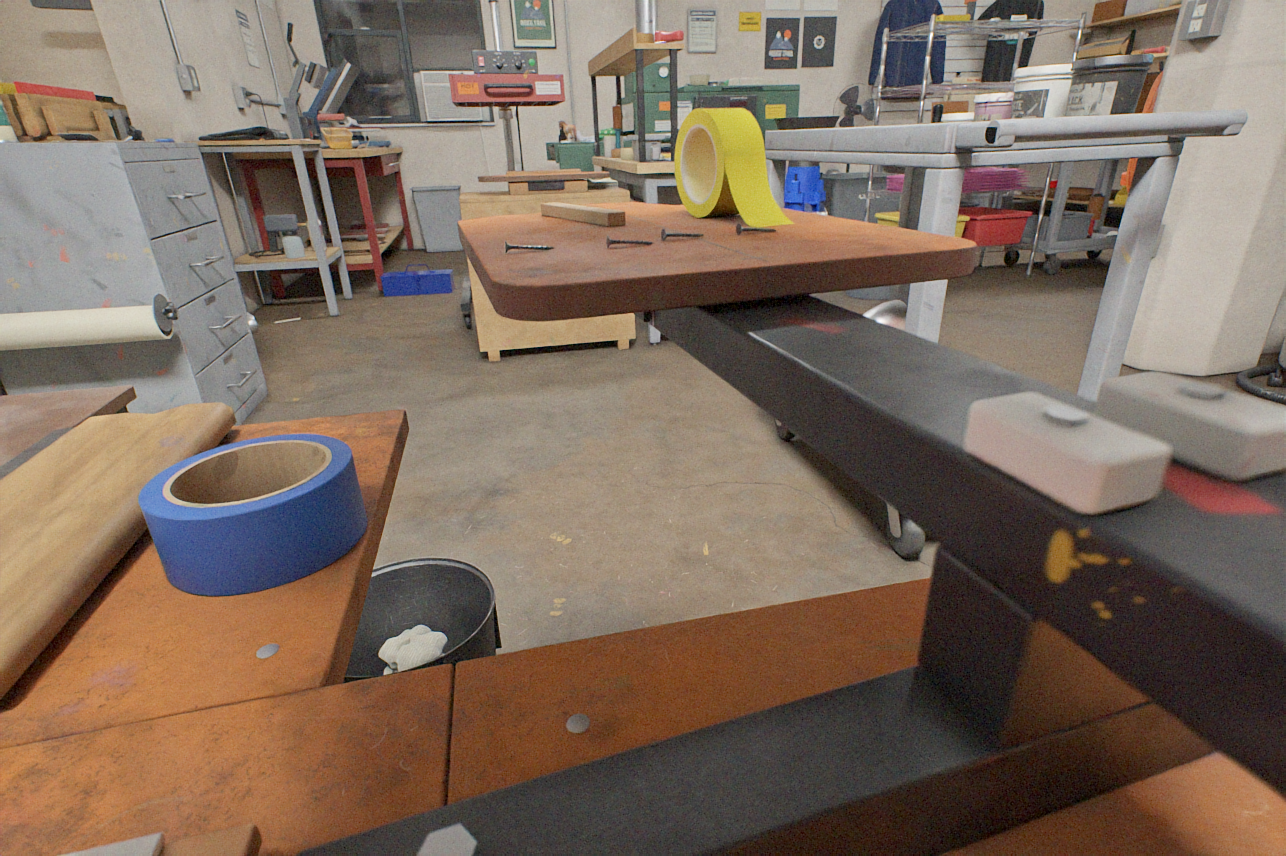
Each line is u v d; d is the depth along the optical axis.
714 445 1.957
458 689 0.289
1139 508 0.172
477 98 2.746
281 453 0.419
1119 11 5.845
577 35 5.430
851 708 0.223
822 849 0.196
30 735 0.275
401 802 0.241
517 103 3.181
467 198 2.505
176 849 0.210
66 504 0.397
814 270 0.378
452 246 5.564
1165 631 0.151
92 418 0.524
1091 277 3.946
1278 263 2.241
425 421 2.183
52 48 3.303
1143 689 0.159
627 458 1.892
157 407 1.928
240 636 0.325
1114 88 1.150
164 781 0.253
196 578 0.350
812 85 6.000
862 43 5.962
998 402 0.194
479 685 0.291
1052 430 0.176
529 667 0.300
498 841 0.185
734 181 0.542
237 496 0.416
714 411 2.199
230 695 0.290
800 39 5.830
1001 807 0.219
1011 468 0.186
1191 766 0.248
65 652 0.319
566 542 1.505
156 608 0.347
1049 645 0.193
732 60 5.768
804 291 0.381
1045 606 0.182
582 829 0.187
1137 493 0.168
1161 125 1.030
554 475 1.808
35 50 3.293
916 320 1.192
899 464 0.232
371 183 5.498
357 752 0.261
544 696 0.284
